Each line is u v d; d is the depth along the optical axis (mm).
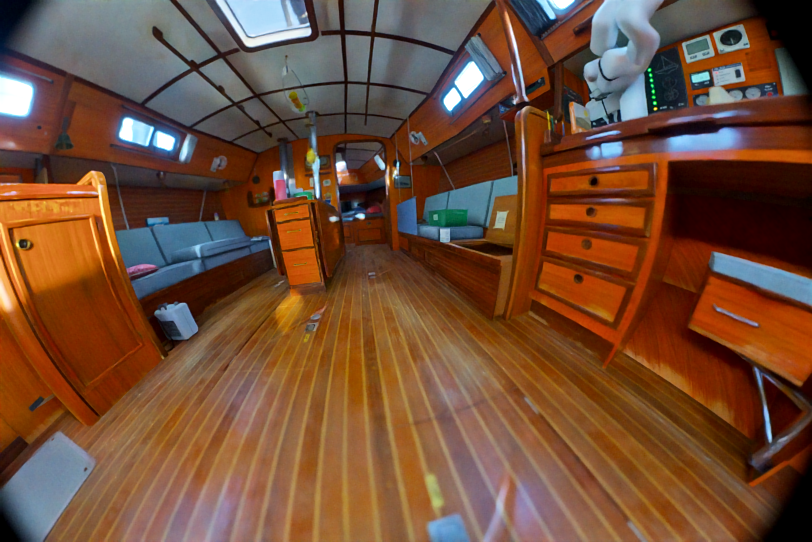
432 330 796
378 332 811
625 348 409
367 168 3436
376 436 362
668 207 199
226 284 1353
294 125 1663
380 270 1813
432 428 374
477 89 873
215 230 1710
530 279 743
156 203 1062
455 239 1430
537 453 251
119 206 655
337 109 1522
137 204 842
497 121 1096
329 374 572
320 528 158
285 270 1194
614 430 209
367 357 655
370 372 581
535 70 494
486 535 132
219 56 458
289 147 2033
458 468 269
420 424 388
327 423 394
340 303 1131
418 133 1772
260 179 2107
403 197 2614
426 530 160
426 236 1610
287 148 2031
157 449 179
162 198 1129
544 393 395
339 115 1651
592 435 230
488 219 1359
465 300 1038
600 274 405
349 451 323
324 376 562
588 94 423
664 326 300
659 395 202
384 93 1294
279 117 1416
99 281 249
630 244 297
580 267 479
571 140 390
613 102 276
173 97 521
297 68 828
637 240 273
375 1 373
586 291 465
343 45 700
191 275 939
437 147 1790
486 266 802
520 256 670
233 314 1013
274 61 692
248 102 1015
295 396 473
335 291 1338
